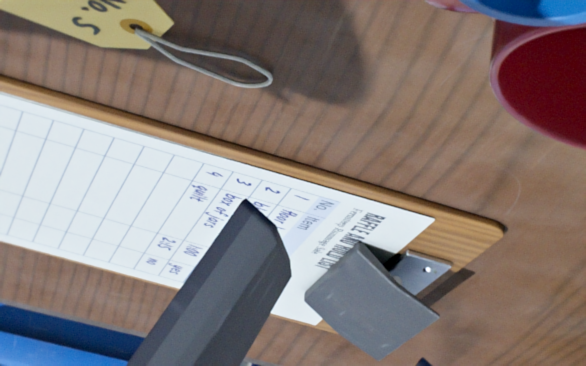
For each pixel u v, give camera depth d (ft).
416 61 2.433
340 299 3.245
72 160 2.955
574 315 3.275
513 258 3.061
